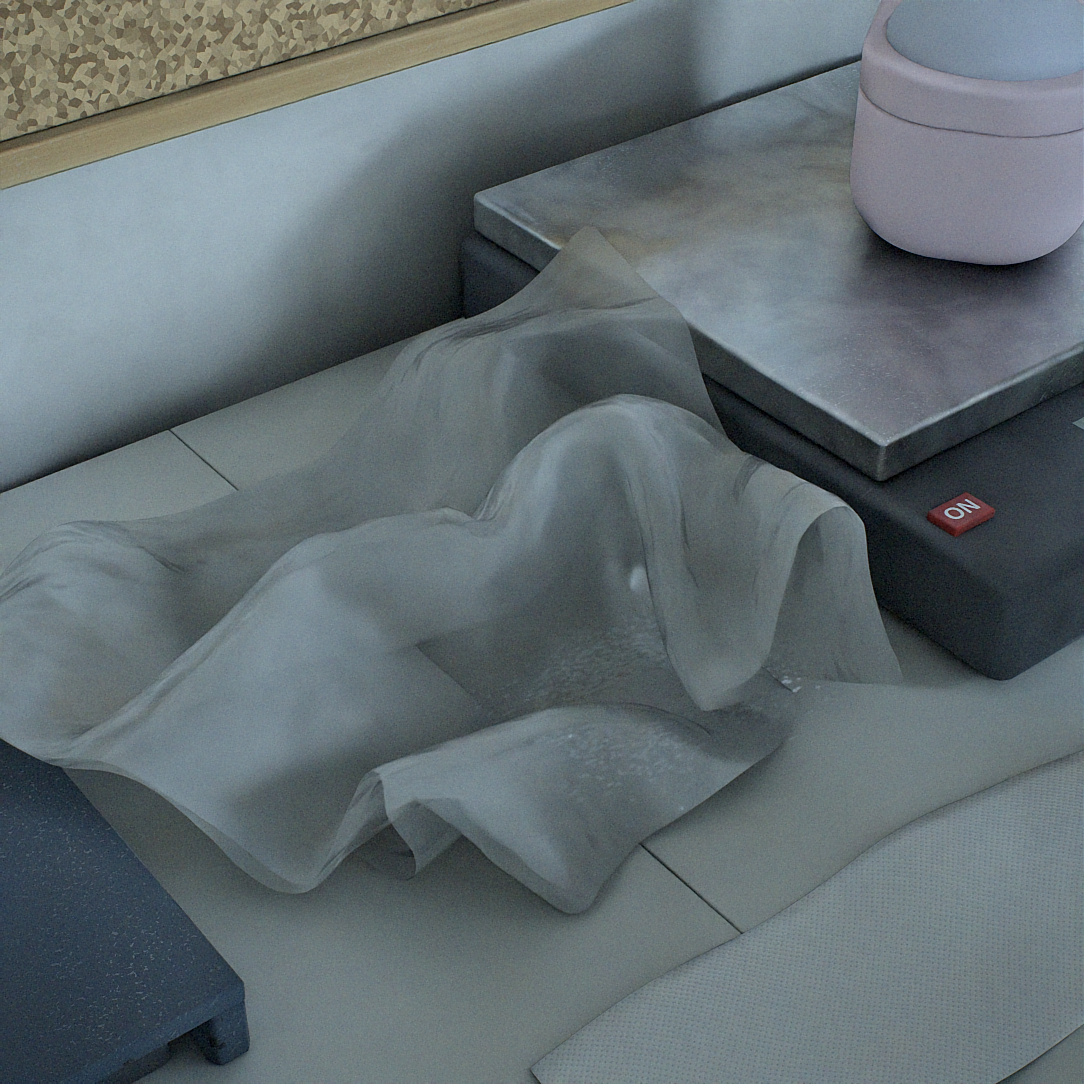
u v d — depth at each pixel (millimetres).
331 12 772
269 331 845
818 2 962
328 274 850
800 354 729
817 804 637
